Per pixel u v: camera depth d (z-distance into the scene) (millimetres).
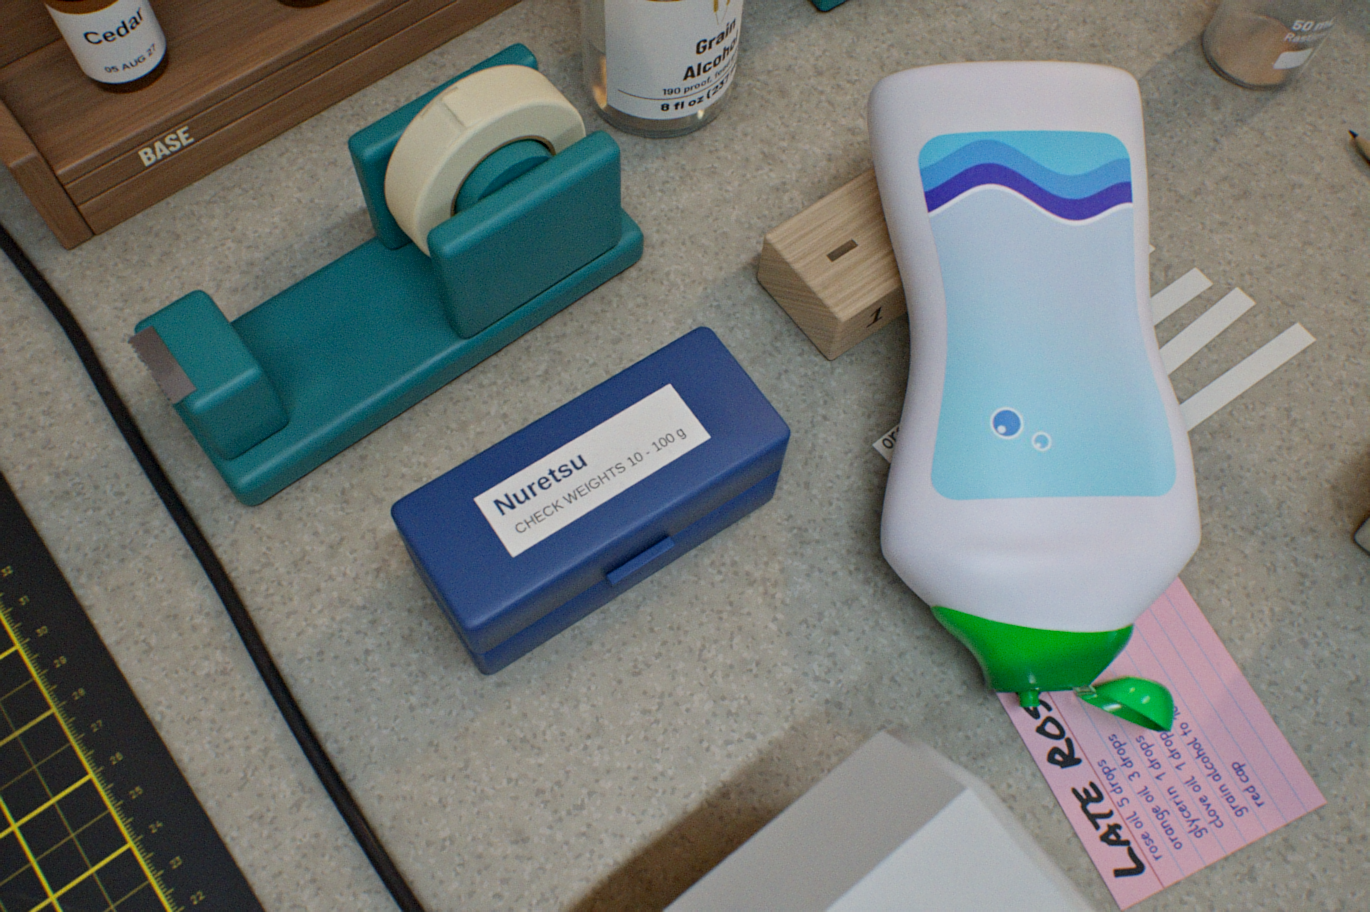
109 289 455
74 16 418
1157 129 495
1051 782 386
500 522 365
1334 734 395
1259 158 489
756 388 386
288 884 370
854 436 436
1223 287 464
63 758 382
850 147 488
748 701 396
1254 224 476
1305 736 394
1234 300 461
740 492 395
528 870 373
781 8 517
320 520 419
